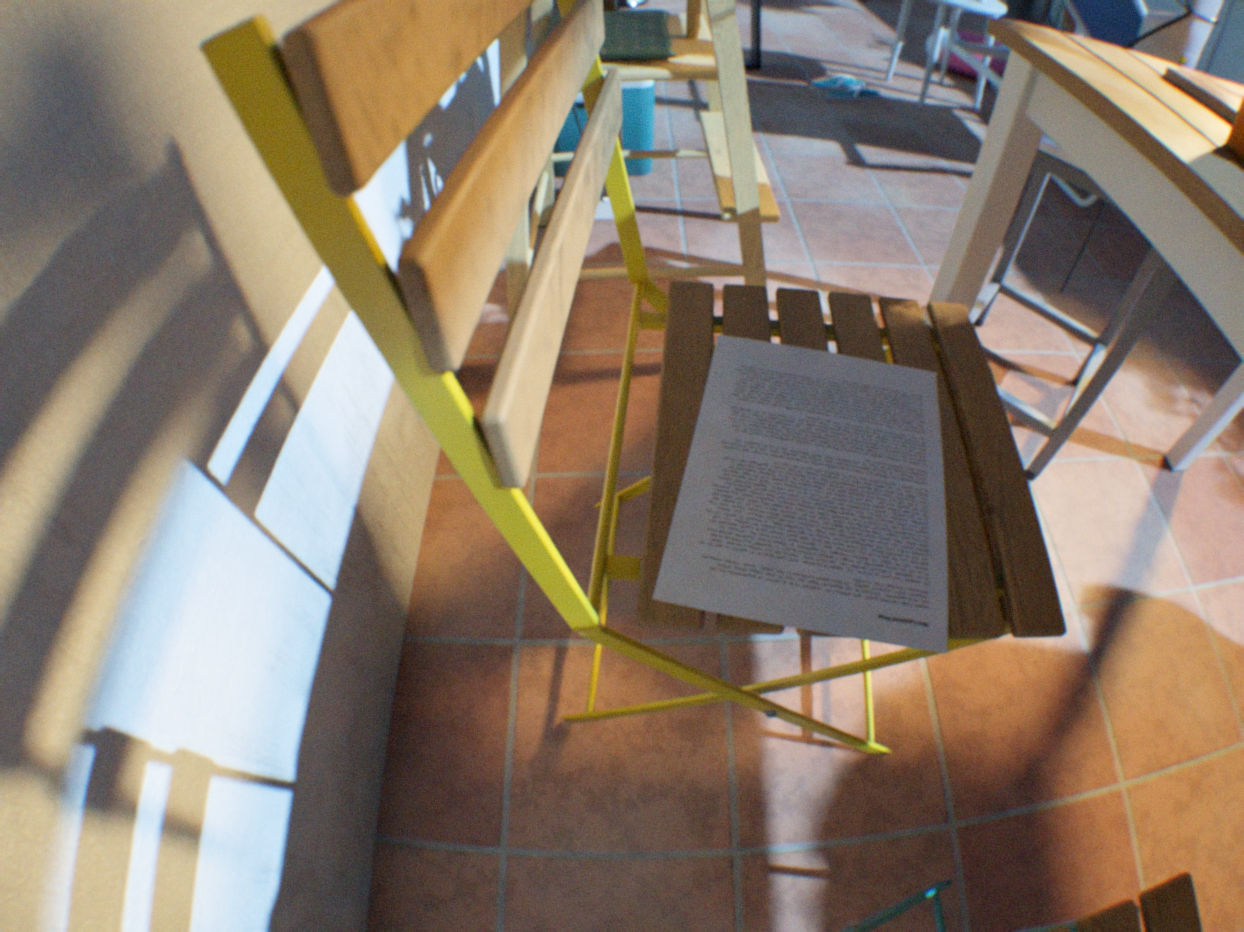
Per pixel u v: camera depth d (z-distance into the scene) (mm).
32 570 270
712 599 427
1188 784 653
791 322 601
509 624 893
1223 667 755
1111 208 1642
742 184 934
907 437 509
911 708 788
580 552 965
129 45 314
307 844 539
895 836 683
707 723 796
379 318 201
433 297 191
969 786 711
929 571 431
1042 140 665
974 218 604
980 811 688
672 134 1855
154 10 329
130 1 302
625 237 612
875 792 721
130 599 356
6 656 241
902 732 768
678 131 1869
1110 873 602
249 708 486
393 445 883
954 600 416
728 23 750
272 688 528
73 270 303
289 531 589
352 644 713
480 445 255
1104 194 644
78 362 314
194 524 438
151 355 388
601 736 789
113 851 288
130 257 357
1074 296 1343
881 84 2197
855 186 1641
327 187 159
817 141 1825
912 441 506
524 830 712
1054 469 1025
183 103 389
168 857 339
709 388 548
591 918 642
